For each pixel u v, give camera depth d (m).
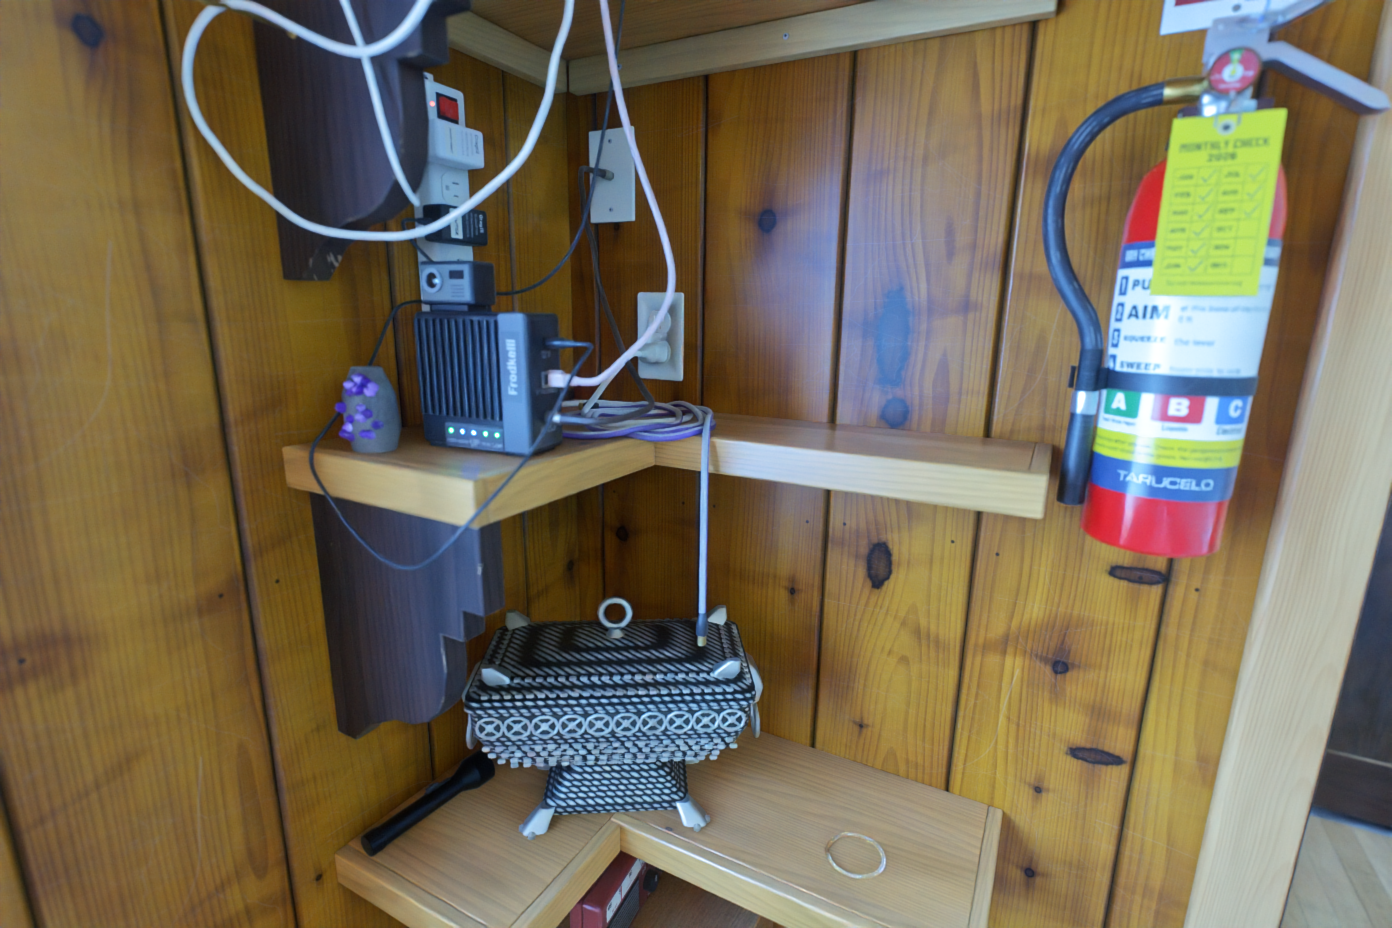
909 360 0.753
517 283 0.859
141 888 0.563
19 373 0.459
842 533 0.830
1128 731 0.720
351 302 0.664
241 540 0.603
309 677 0.672
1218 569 0.653
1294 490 0.601
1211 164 0.500
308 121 0.547
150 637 0.546
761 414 0.851
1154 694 0.701
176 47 0.515
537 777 0.842
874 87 0.716
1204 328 0.517
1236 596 0.651
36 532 0.477
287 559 0.638
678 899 0.905
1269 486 0.622
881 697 0.848
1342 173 0.559
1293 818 0.653
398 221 0.699
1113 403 0.573
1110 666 0.716
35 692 0.487
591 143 0.884
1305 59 0.493
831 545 0.840
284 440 0.622
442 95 0.686
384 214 0.545
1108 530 0.584
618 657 0.734
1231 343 0.516
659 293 0.880
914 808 0.800
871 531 0.813
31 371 0.464
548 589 0.988
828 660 0.873
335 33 0.513
